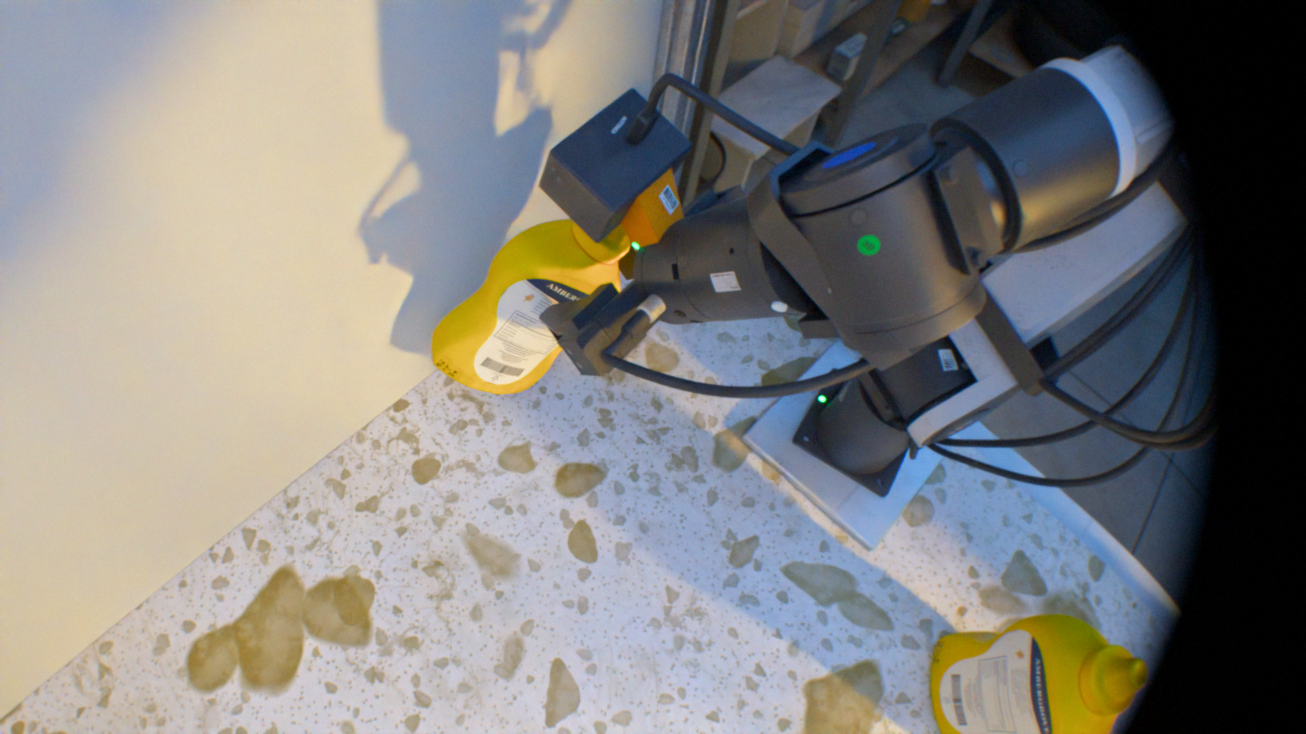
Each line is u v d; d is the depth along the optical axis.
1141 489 1.233
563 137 0.483
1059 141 0.184
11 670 0.423
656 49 0.489
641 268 0.325
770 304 0.262
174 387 0.373
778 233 0.235
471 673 0.459
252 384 0.422
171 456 0.410
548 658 0.462
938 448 0.406
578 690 0.449
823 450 0.511
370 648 0.472
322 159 0.340
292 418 0.480
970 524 0.487
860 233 0.205
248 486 0.498
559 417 0.557
